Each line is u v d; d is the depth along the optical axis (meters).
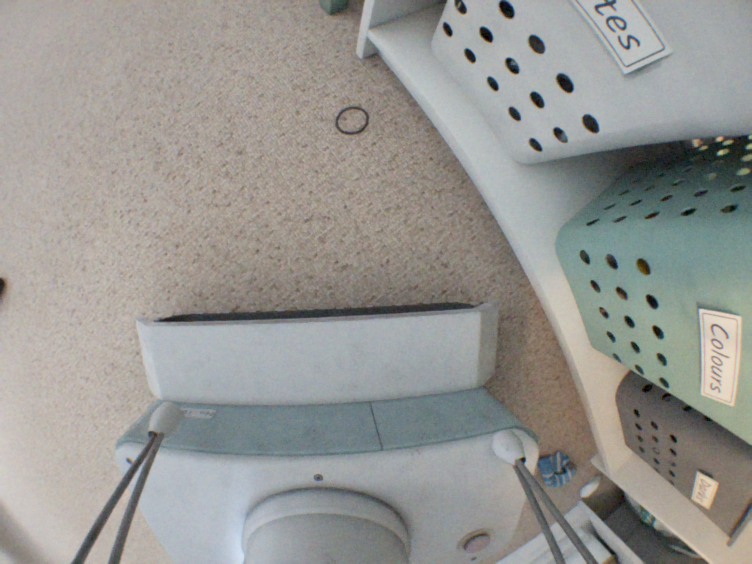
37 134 0.345
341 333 0.352
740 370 0.146
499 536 0.302
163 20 0.369
